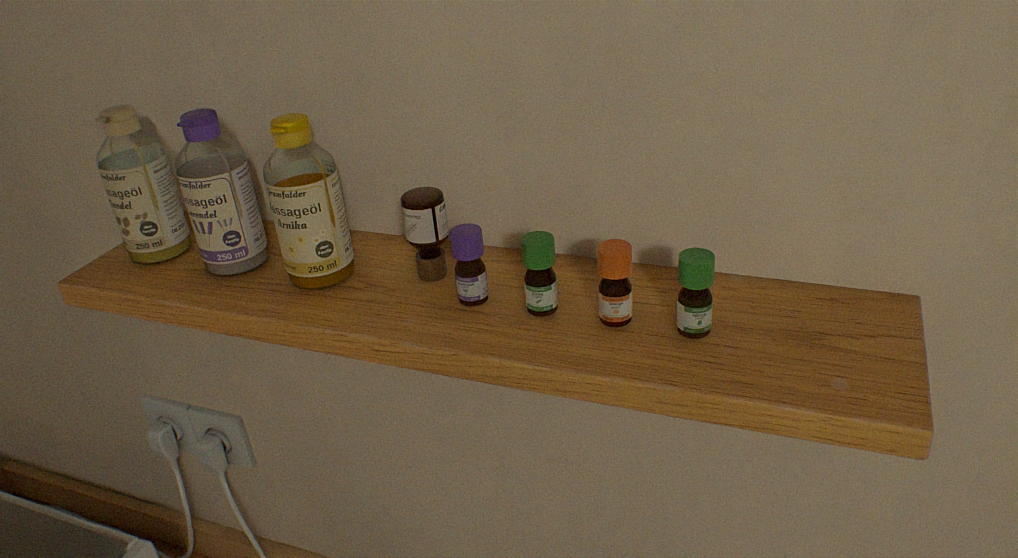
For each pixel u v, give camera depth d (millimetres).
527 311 607
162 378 998
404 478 916
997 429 616
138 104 783
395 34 642
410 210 621
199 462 1062
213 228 665
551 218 673
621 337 567
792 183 582
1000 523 657
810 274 612
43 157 876
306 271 648
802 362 526
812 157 568
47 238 946
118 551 898
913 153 541
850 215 578
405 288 651
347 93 686
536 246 568
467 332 587
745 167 590
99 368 1041
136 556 904
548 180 656
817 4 518
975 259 560
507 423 811
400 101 671
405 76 657
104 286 693
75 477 1219
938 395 621
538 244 569
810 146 564
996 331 579
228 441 989
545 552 889
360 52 662
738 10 538
